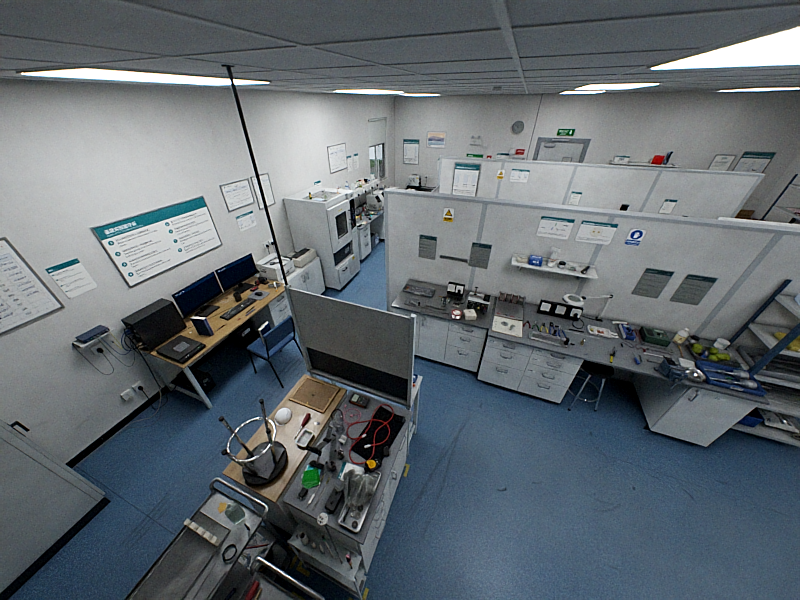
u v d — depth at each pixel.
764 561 2.091
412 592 1.969
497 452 2.752
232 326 3.192
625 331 2.877
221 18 0.589
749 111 5.259
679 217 2.468
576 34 0.750
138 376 3.033
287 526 2.036
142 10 0.535
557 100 6.180
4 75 1.686
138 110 2.566
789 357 2.623
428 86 3.142
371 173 6.764
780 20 0.631
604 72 1.744
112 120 2.419
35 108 2.028
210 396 3.297
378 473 1.793
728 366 2.481
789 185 4.863
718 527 2.259
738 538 2.202
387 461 1.859
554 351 2.723
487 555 2.127
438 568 2.069
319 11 0.548
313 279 4.646
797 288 2.369
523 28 0.665
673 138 5.822
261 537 1.839
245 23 0.627
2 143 1.930
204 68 1.417
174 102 2.813
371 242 6.449
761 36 0.708
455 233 3.242
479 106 6.760
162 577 1.443
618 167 4.422
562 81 2.500
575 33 0.739
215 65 1.309
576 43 0.867
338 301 1.873
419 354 3.667
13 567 1.942
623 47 0.936
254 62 1.222
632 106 5.797
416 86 3.126
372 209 6.415
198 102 3.017
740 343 2.749
